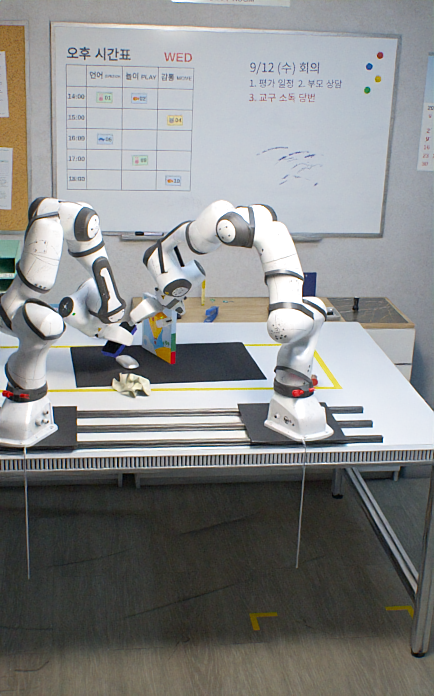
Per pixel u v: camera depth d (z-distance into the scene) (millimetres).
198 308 4466
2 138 4265
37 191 4374
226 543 4046
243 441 3020
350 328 4138
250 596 3696
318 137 4450
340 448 3046
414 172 4578
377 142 4495
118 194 4415
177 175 4422
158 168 4400
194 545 4021
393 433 3158
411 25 4349
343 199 4563
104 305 3213
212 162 4424
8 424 2909
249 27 4260
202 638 3444
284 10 4255
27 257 2872
